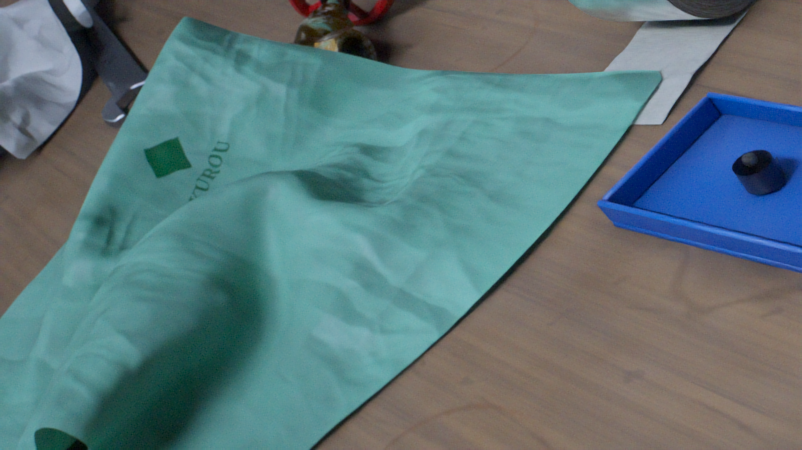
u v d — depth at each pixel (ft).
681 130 1.933
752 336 1.653
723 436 1.550
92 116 2.795
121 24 3.113
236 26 2.848
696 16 2.094
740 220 1.797
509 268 1.912
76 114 2.836
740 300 1.706
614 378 1.680
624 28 2.274
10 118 2.742
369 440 1.748
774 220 1.774
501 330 1.820
